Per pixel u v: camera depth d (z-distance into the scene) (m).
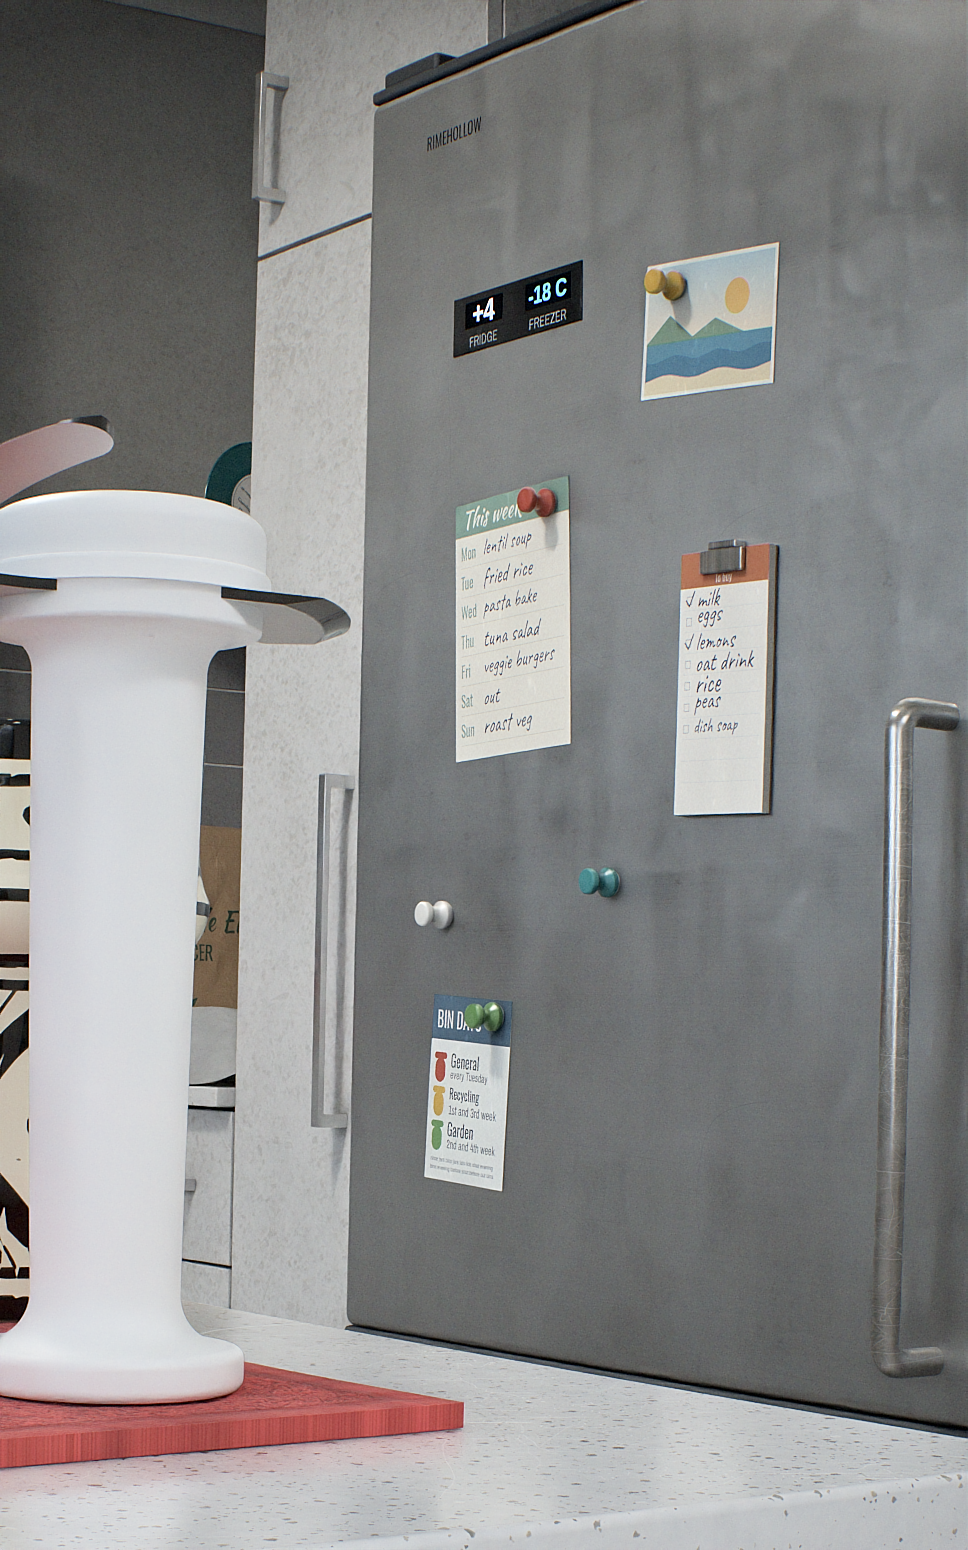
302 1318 2.725
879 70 1.833
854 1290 1.867
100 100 3.735
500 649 2.200
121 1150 0.432
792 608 1.920
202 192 3.834
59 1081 0.433
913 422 1.818
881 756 1.848
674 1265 2.023
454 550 2.253
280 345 2.775
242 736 3.893
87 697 0.429
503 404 2.198
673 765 2.027
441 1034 2.263
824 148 1.883
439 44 2.546
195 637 0.432
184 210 3.819
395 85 2.329
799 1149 1.914
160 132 3.791
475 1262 2.224
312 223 2.728
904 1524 0.392
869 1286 1.855
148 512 0.420
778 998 1.933
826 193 1.882
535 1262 2.160
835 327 1.879
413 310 2.303
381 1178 2.334
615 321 2.080
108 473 3.768
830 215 1.880
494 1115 2.203
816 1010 1.901
